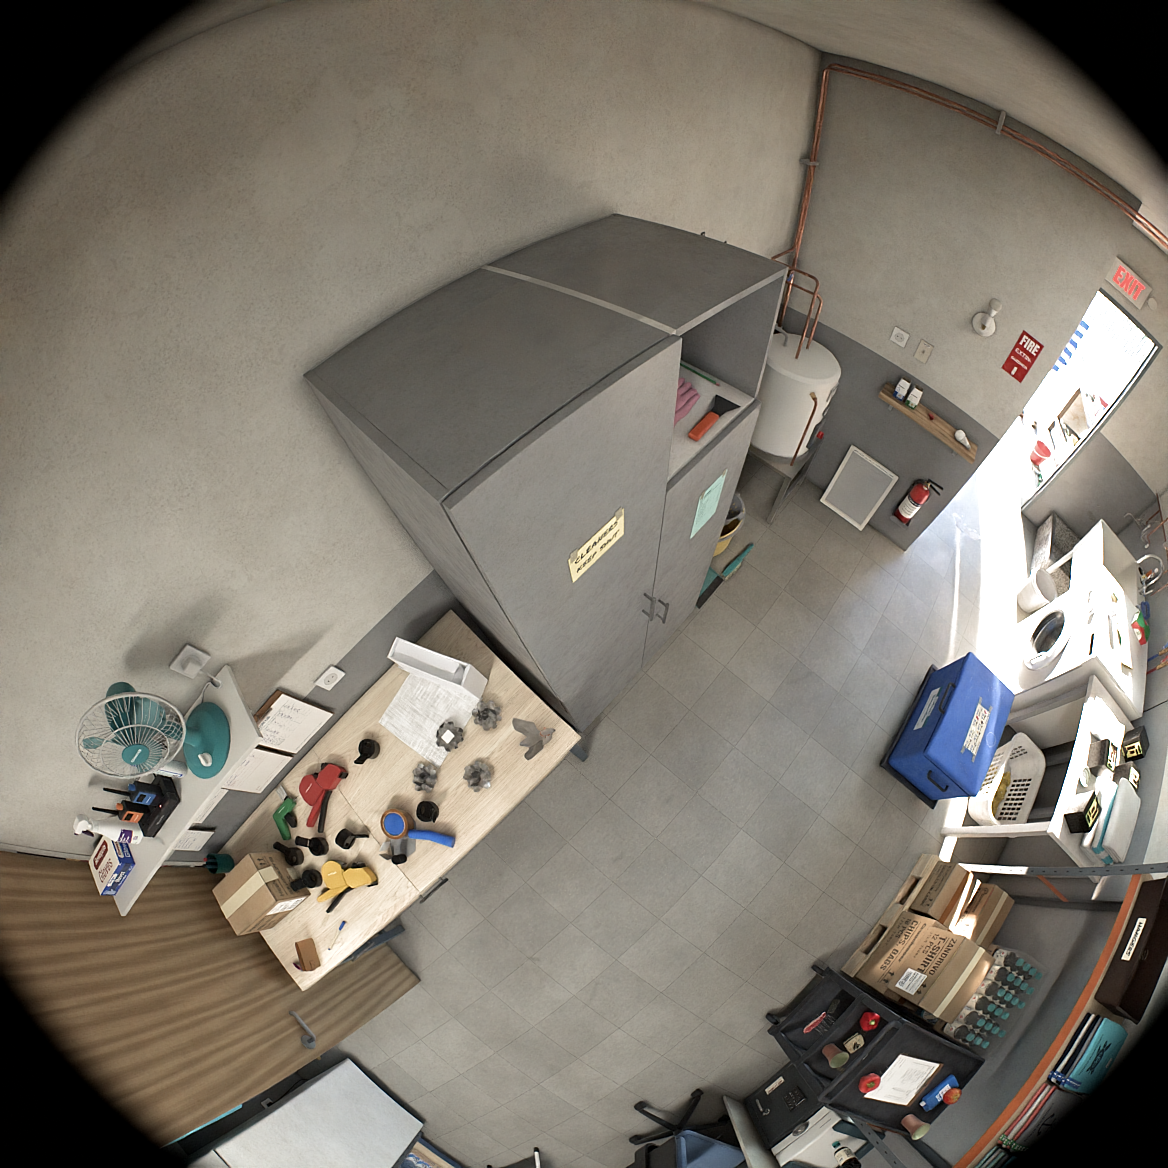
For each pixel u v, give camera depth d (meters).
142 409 0.427
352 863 1.159
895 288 1.457
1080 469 1.937
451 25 0.295
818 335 1.985
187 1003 0.502
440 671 1.278
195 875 1.002
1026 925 1.014
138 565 0.552
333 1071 1.071
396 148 0.460
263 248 0.436
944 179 0.868
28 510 0.294
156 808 0.641
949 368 1.528
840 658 2.279
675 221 1.075
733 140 0.925
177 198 0.259
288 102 0.266
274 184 0.366
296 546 0.882
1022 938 0.974
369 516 1.017
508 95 0.489
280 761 1.207
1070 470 2.027
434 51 0.330
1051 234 0.670
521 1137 1.082
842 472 2.506
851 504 2.589
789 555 2.586
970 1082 0.507
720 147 0.924
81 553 0.425
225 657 0.852
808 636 2.352
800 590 2.480
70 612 0.435
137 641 0.609
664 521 1.078
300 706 1.164
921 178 0.942
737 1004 1.490
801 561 2.563
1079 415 2.724
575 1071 1.346
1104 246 0.496
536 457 0.543
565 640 1.063
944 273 1.211
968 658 1.708
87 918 0.405
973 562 2.480
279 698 1.069
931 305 1.378
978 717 1.570
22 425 0.231
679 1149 0.747
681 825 1.966
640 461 0.772
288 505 0.804
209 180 0.279
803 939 1.621
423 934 1.734
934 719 1.678
